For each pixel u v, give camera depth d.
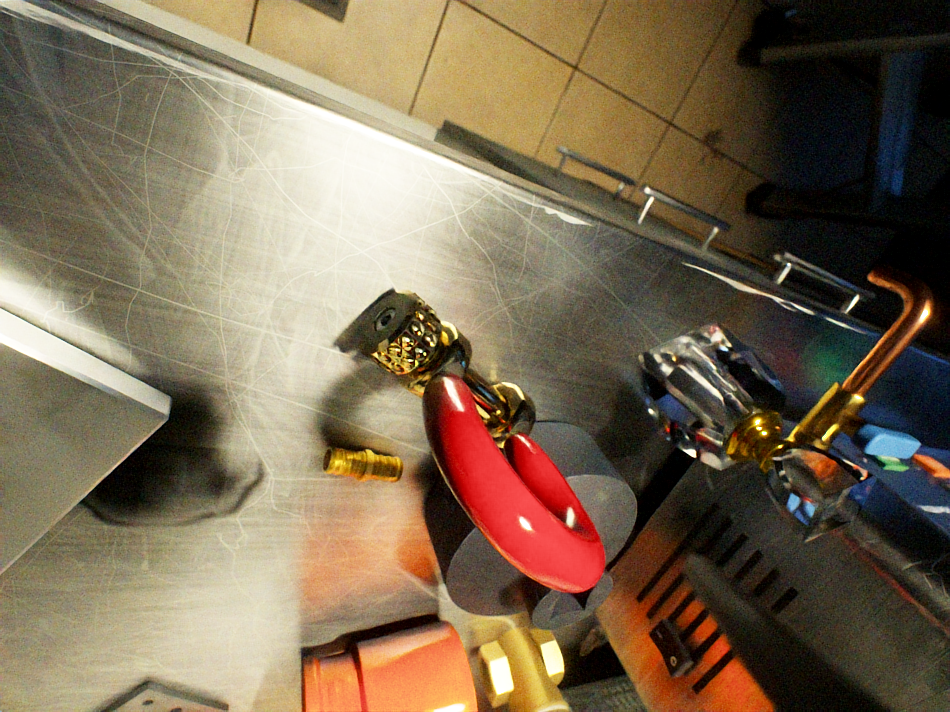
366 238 0.183
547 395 0.259
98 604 0.232
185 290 0.171
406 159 0.173
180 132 0.147
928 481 0.329
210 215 0.162
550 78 1.051
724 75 1.183
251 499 0.230
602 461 0.257
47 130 0.137
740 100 1.234
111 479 0.199
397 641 0.300
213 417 0.200
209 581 0.248
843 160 1.455
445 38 0.947
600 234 0.217
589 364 0.258
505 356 0.236
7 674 0.236
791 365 0.321
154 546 0.225
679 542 0.312
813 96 1.300
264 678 0.308
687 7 1.069
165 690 0.277
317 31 0.875
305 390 0.209
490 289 0.213
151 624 0.251
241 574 0.253
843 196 1.247
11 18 0.123
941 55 1.371
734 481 0.289
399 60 0.941
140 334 0.174
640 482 0.334
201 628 0.265
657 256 0.234
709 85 1.184
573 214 0.207
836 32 1.025
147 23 0.154
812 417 0.284
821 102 1.319
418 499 0.268
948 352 2.003
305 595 0.279
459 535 0.236
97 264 0.158
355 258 0.186
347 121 0.161
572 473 0.236
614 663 0.469
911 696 0.209
